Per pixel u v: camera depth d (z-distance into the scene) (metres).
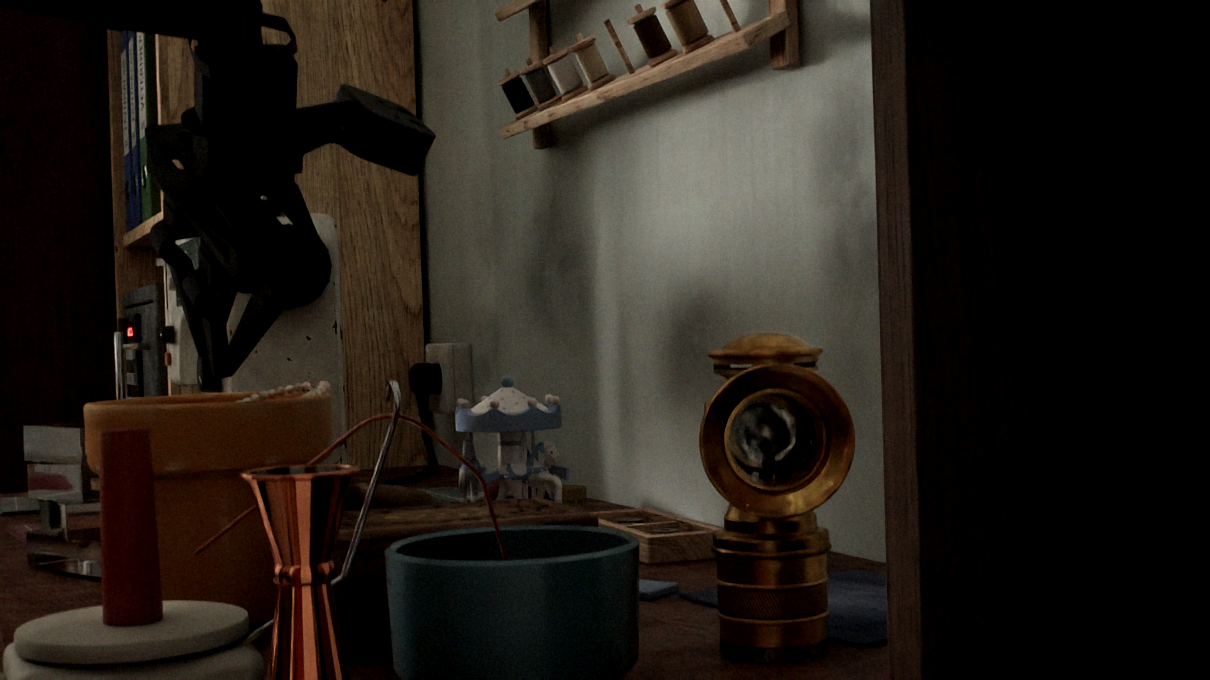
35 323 2.285
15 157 2.270
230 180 0.742
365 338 1.841
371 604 0.731
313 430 0.835
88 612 0.665
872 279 1.003
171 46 1.739
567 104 1.332
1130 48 0.487
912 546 0.455
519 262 1.595
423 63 1.872
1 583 1.002
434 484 1.592
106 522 0.631
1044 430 0.473
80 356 2.313
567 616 0.597
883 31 0.458
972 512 0.461
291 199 0.747
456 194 1.774
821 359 1.064
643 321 1.326
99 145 2.322
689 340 1.247
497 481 1.258
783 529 0.696
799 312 1.089
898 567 0.462
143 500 0.633
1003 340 0.465
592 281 1.424
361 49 1.835
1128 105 0.487
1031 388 0.470
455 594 0.595
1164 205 0.494
